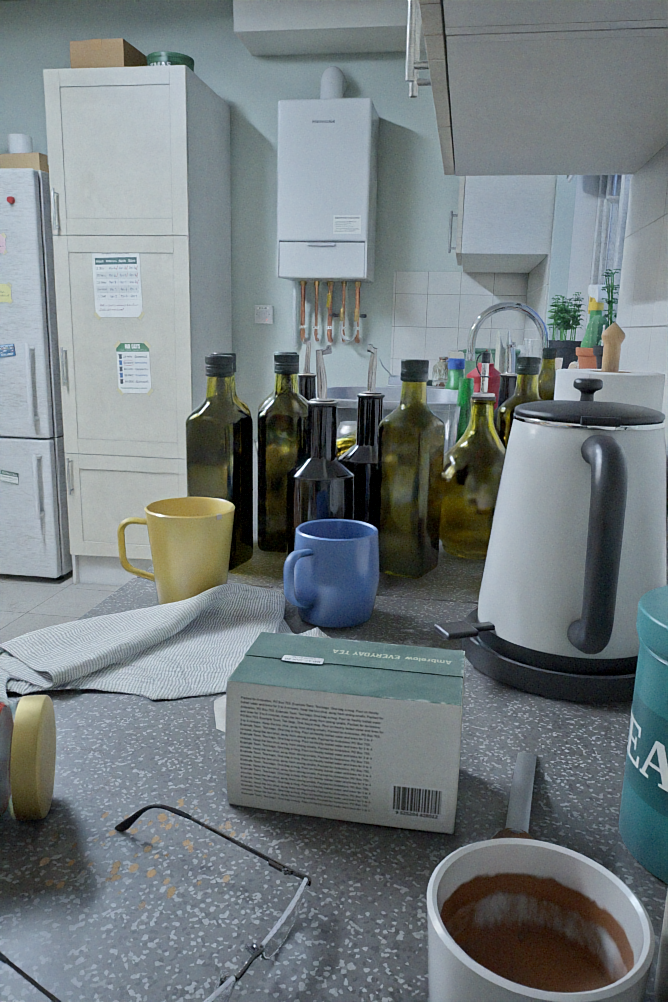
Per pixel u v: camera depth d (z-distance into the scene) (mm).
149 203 3130
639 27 673
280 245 3368
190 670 626
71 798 462
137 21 3552
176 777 486
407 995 331
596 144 1093
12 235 3216
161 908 377
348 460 965
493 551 651
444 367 2845
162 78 3012
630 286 1260
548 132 1033
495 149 1137
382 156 3502
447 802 431
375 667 460
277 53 3455
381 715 426
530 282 3343
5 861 407
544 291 2697
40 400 3354
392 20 3106
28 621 3123
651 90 846
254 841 427
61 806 454
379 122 3474
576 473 586
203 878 398
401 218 3546
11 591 3463
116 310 3246
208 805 459
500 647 636
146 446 3351
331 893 390
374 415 962
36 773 411
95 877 397
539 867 356
